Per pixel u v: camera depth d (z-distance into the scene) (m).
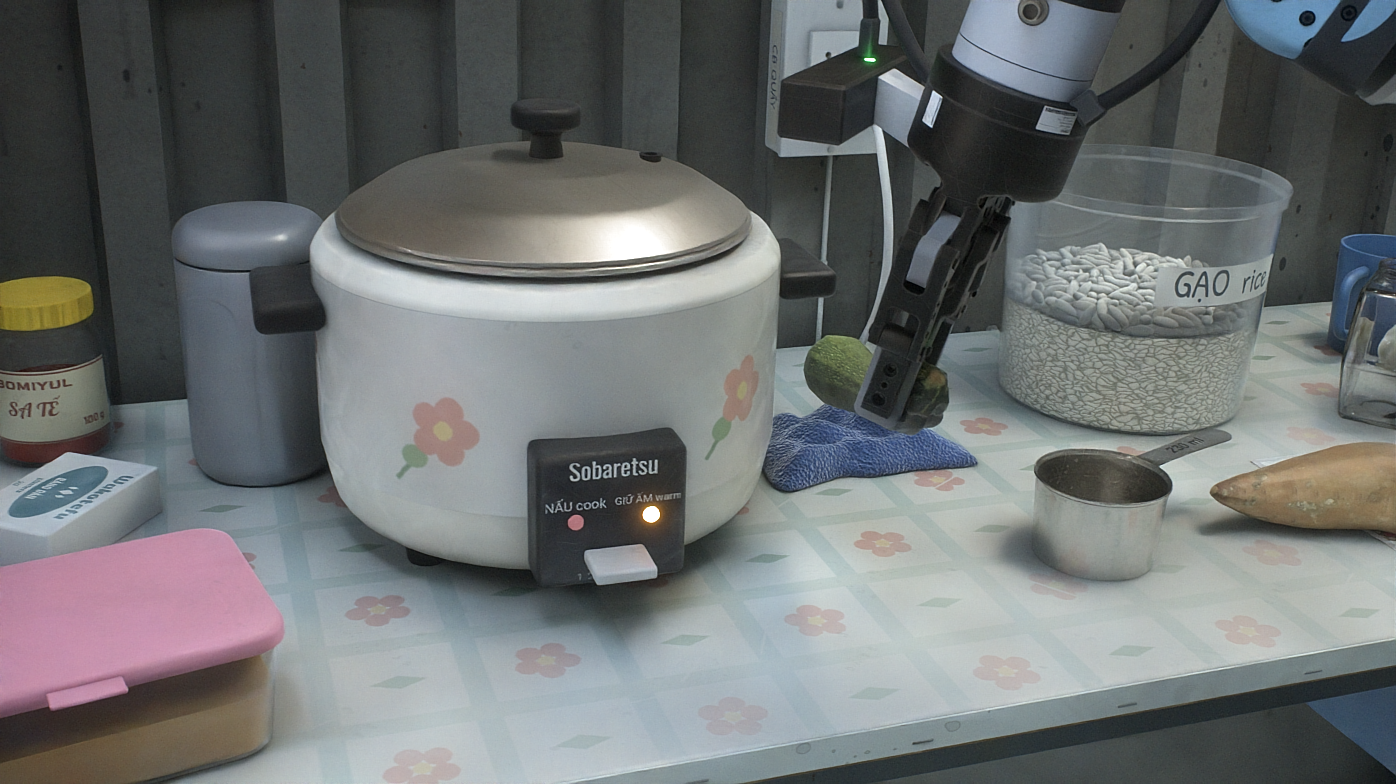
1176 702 0.794
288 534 0.900
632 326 0.771
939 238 0.657
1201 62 1.304
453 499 0.799
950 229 0.665
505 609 0.826
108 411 0.992
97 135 1.035
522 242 0.775
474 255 0.771
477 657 0.779
